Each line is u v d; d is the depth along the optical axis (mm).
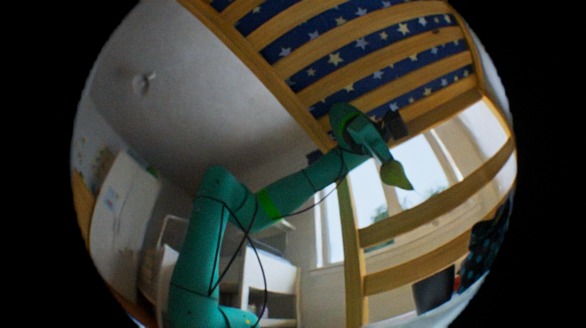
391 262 1004
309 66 610
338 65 602
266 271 1086
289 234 1668
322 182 642
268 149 2479
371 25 464
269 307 1276
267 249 1705
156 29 1202
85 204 1000
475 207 752
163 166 2743
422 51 504
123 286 994
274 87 600
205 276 338
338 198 761
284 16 466
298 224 1678
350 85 654
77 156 1114
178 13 1144
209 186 489
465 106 565
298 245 1539
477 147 871
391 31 477
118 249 1273
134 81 1399
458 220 819
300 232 1612
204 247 385
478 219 695
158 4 926
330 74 616
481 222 163
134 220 1710
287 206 623
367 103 684
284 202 618
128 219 1628
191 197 3288
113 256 1129
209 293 309
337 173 637
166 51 1453
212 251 397
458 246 359
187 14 1188
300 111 695
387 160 357
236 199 553
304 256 1438
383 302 850
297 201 630
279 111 2089
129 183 1829
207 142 2396
